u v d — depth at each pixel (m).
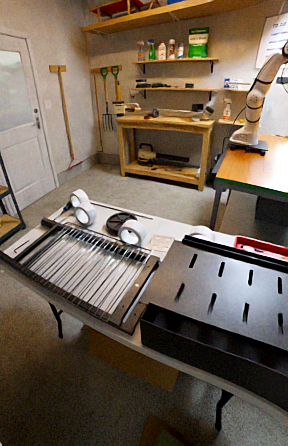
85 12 2.545
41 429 0.862
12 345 1.193
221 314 0.454
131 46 2.547
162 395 0.963
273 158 1.285
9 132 2.191
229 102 2.337
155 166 3.201
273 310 0.444
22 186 2.567
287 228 1.718
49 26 2.200
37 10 2.037
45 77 2.381
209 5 1.757
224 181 1.030
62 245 0.915
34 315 1.390
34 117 2.438
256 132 1.387
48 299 0.702
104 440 0.826
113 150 3.647
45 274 0.776
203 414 0.883
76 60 2.728
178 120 2.518
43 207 2.667
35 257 0.833
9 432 0.863
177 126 2.507
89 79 3.088
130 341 0.556
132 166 3.241
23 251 0.826
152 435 0.828
